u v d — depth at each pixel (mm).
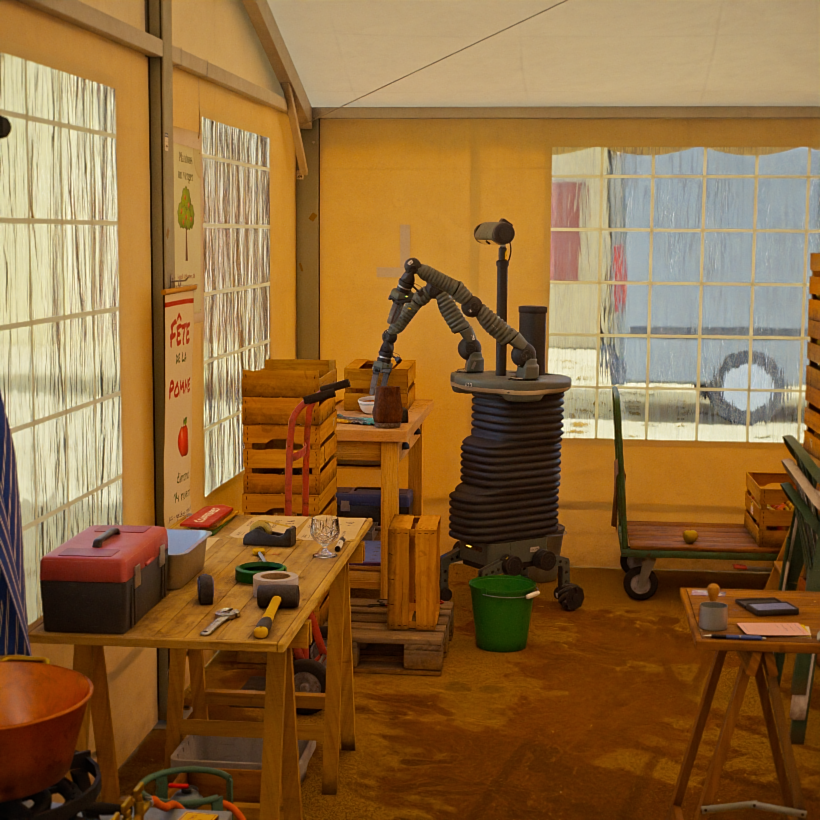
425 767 4679
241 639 3374
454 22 6341
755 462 7352
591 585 7124
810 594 3833
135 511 4782
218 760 4634
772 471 7348
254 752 4623
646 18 6203
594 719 5153
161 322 4906
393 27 6417
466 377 6501
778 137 7148
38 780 2444
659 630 6320
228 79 5713
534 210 7324
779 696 3449
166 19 4821
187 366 5060
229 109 5982
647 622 6450
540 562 6532
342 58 6774
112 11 4444
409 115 7271
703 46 6445
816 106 7058
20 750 2393
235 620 3539
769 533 6734
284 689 3590
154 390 4935
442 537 7574
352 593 6934
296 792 3801
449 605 6148
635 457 7418
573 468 7459
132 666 4773
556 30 6363
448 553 6687
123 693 4677
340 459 6311
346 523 4727
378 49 6652
